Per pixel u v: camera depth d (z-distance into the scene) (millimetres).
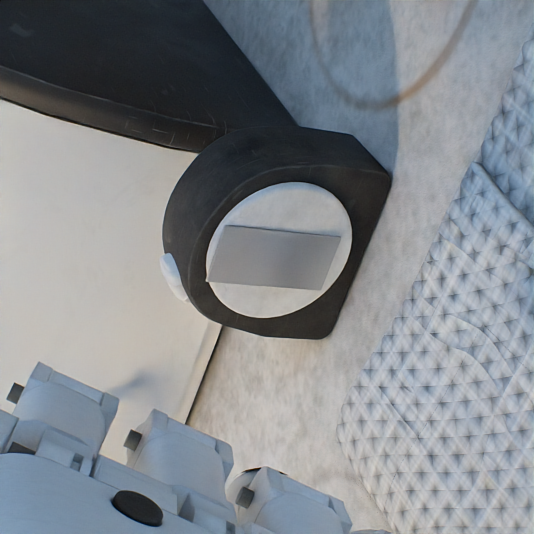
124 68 318
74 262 328
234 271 277
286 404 325
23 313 335
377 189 283
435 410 254
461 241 246
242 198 269
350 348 297
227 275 276
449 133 266
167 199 321
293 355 323
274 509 170
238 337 354
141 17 356
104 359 347
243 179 268
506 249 235
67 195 316
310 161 273
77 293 333
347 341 299
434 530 251
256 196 269
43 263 327
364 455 275
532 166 235
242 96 330
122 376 353
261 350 340
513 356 233
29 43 310
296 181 272
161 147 311
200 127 306
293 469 319
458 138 263
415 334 260
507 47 250
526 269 230
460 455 246
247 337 349
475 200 243
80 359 346
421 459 256
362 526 286
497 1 254
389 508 268
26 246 323
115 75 312
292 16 338
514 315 233
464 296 245
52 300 334
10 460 119
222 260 273
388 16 292
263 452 335
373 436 271
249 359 346
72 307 336
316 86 322
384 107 291
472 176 245
